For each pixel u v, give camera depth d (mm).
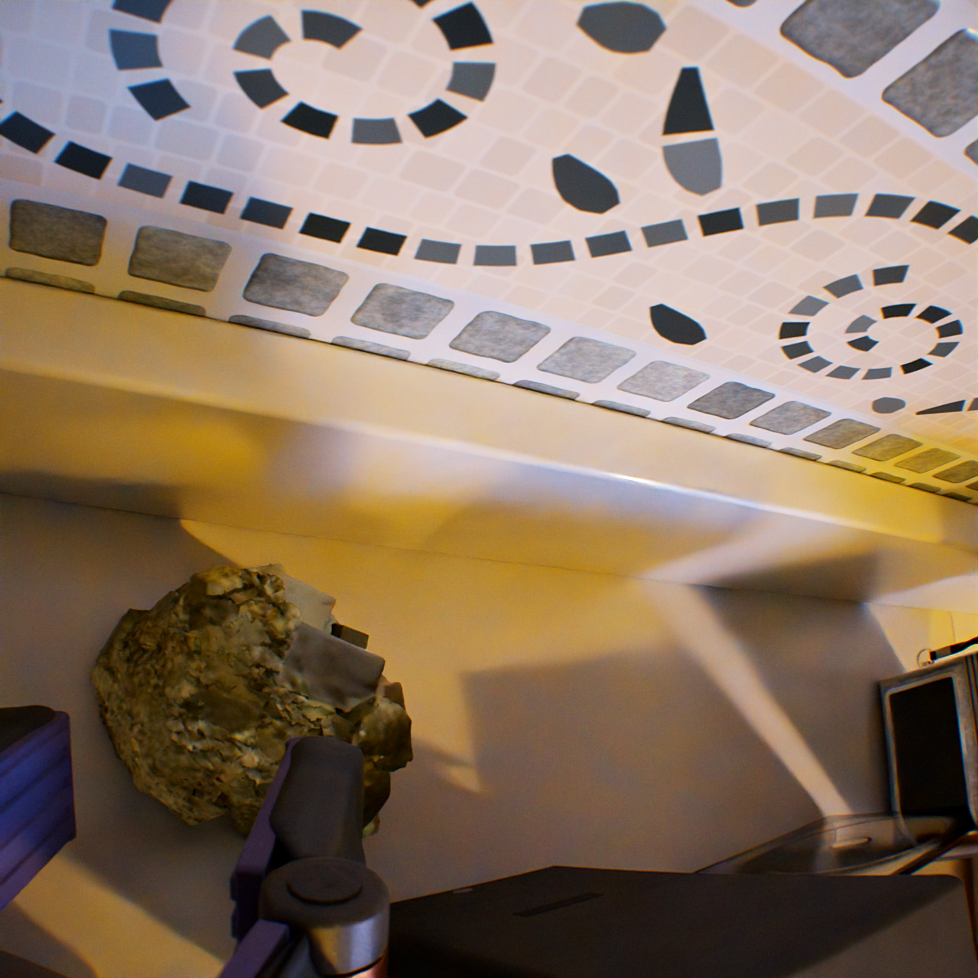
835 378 183
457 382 176
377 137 114
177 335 150
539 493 197
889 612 336
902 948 114
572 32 97
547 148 116
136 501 196
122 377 142
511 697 238
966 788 264
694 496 202
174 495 192
